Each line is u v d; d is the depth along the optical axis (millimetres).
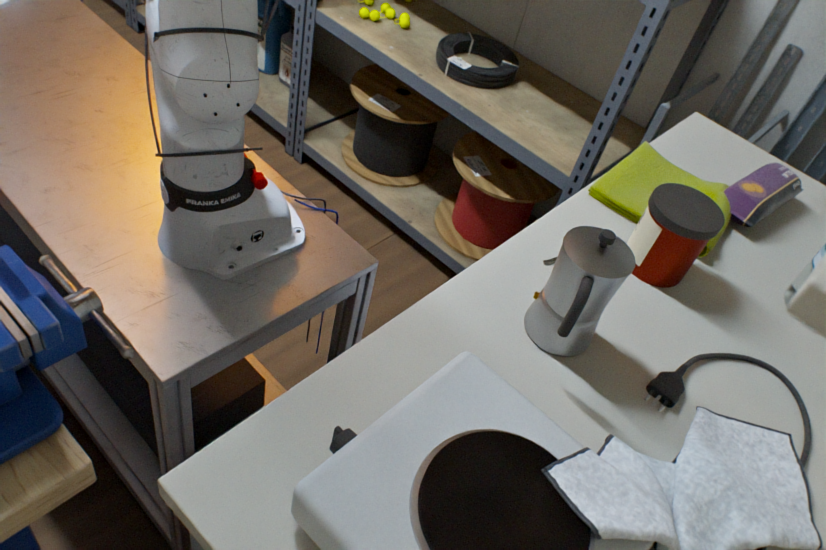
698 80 1734
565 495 593
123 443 1414
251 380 1460
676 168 1133
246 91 769
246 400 1459
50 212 1042
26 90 1233
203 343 932
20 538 690
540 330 801
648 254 908
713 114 1717
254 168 1005
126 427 1440
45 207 1047
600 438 740
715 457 720
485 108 1789
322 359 1840
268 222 1035
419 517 563
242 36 758
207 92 746
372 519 559
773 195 1053
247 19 765
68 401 1466
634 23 1781
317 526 560
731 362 860
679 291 935
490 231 2061
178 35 738
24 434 605
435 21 2083
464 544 548
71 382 1486
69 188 1085
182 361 906
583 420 753
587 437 738
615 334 854
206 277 1014
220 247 1002
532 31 1997
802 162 1652
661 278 921
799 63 1562
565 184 1663
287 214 1057
